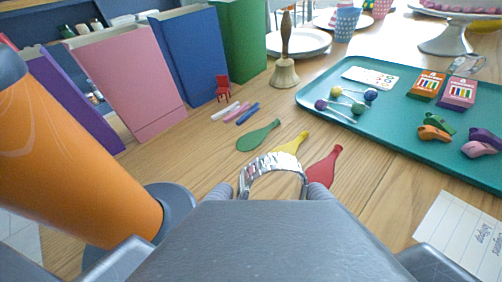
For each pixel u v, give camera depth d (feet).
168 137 1.270
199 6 1.315
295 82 1.563
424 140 1.036
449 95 1.176
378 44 2.001
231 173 1.020
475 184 0.827
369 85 1.454
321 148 1.082
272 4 2.583
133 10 5.584
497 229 0.722
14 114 0.333
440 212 0.783
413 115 1.188
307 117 1.283
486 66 1.518
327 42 1.907
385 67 1.627
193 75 1.331
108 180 0.521
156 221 0.732
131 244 0.194
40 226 0.905
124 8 5.422
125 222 0.597
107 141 1.125
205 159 1.104
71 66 5.212
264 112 1.364
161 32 1.147
